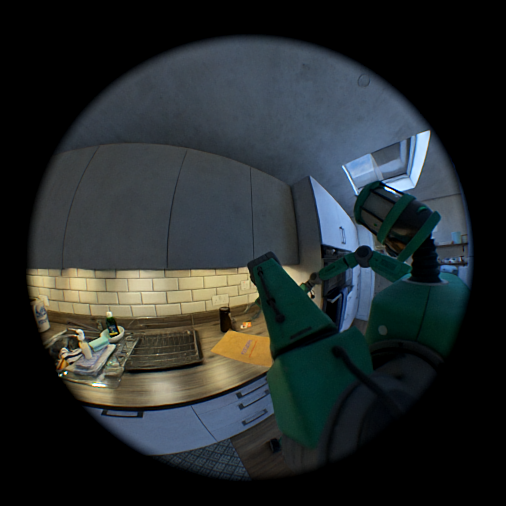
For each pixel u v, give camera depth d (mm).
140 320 539
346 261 497
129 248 321
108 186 239
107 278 443
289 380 50
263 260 318
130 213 318
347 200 1312
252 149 702
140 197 338
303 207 794
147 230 364
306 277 791
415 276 85
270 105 329
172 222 423
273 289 179
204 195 501
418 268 79
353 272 1290
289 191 864
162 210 398
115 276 481
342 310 724
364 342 61
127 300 513
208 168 510
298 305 124
